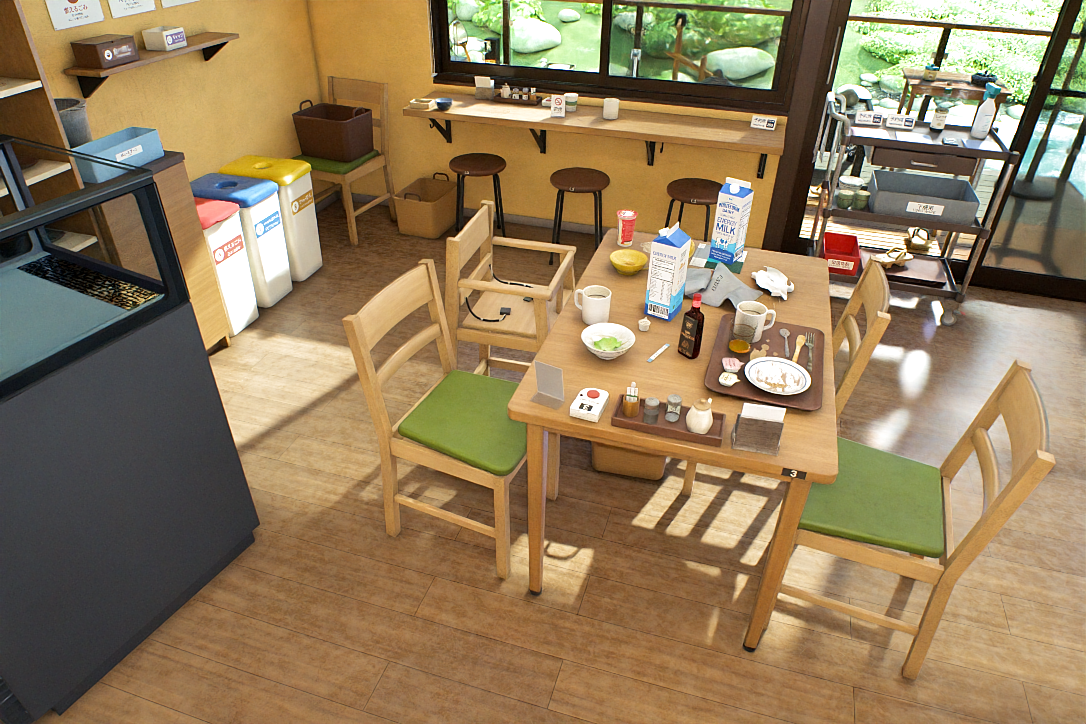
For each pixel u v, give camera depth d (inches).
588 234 165.98
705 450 61.26
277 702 71.24
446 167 168.38
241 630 78.02
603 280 86.67
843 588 83.84
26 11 97.42
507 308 95.33
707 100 143.52
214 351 123.57
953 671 74.92
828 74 134.86
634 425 62.88
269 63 148.19
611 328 74.58
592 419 63.95
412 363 121.36
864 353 76.90
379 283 144.83
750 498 95.99
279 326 130.66
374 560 86.44
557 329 77.17
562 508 94.05
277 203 131.62
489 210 96.72
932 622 69.11
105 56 104.05
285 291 139.74
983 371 121.76
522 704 71.57
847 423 109.53
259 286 133.21
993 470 66.42
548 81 152.68
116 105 114.56
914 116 126.92
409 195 166.70
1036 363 124.05
